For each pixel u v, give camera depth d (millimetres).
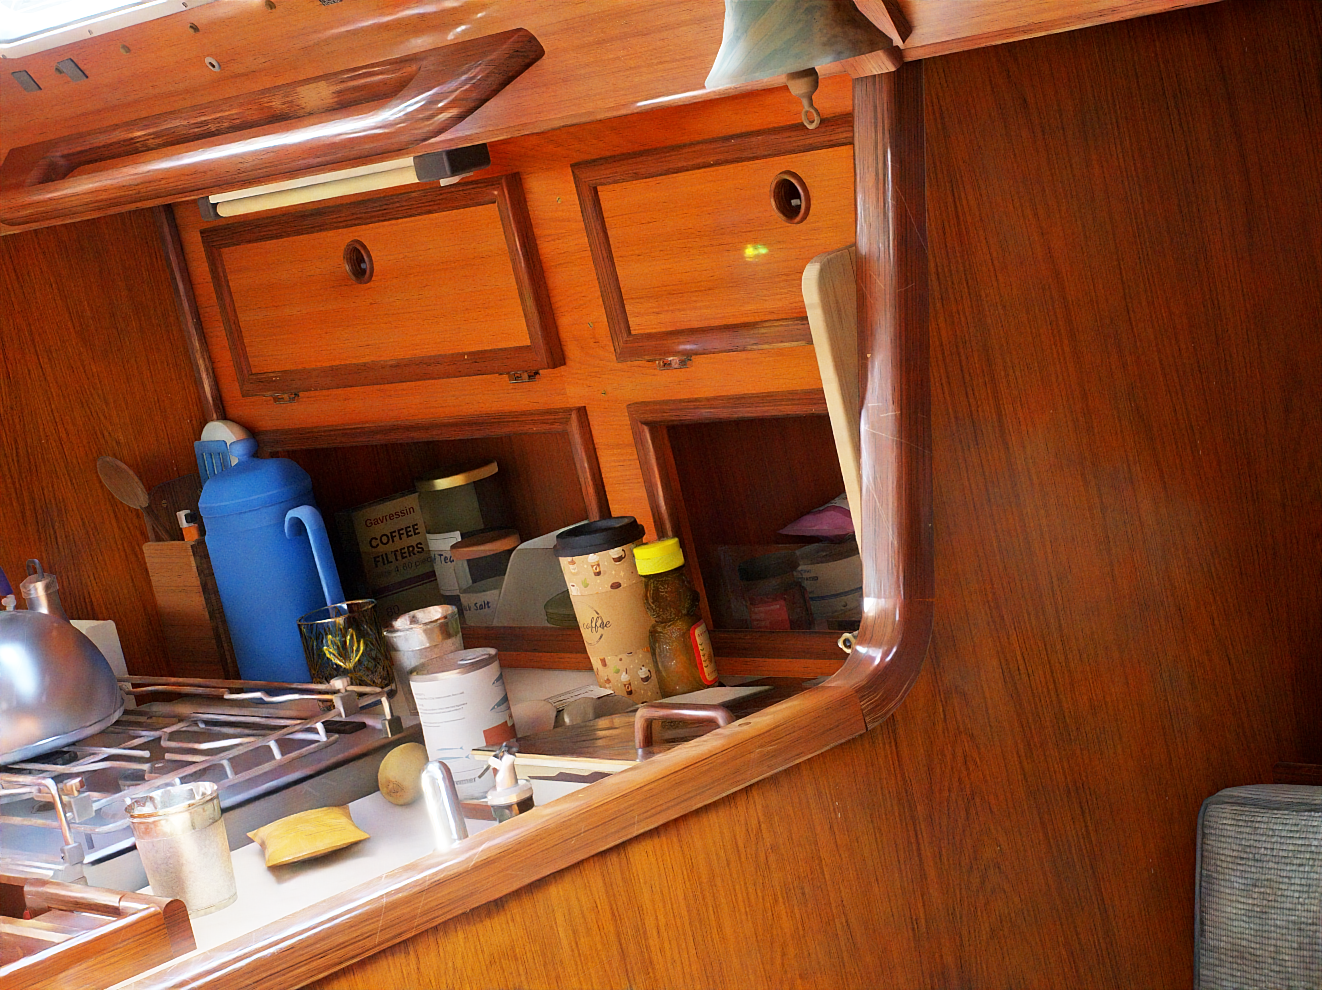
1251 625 2290
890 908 2056
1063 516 2169
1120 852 2196
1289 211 2329
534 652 2974
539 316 2814
